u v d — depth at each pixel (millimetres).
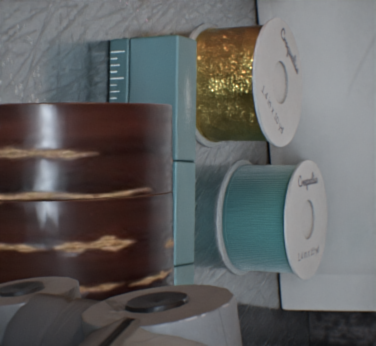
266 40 448
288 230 475
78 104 255
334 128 538
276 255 485
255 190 490
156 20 434
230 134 464
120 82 394
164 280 278
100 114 257
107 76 396
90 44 385
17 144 254
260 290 547
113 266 260
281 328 578
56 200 255
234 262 504
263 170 500
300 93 489
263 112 444
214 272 491
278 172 494
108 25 397
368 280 552
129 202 263
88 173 256
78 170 255
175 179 380
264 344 553
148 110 269
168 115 281
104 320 96
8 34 337
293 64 479
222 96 449
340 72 530
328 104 536
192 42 391
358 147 536
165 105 278
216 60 451
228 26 505
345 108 533
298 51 487
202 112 458
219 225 492
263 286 551
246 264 501
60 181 254
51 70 360
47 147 254
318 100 538
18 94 342
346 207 546
